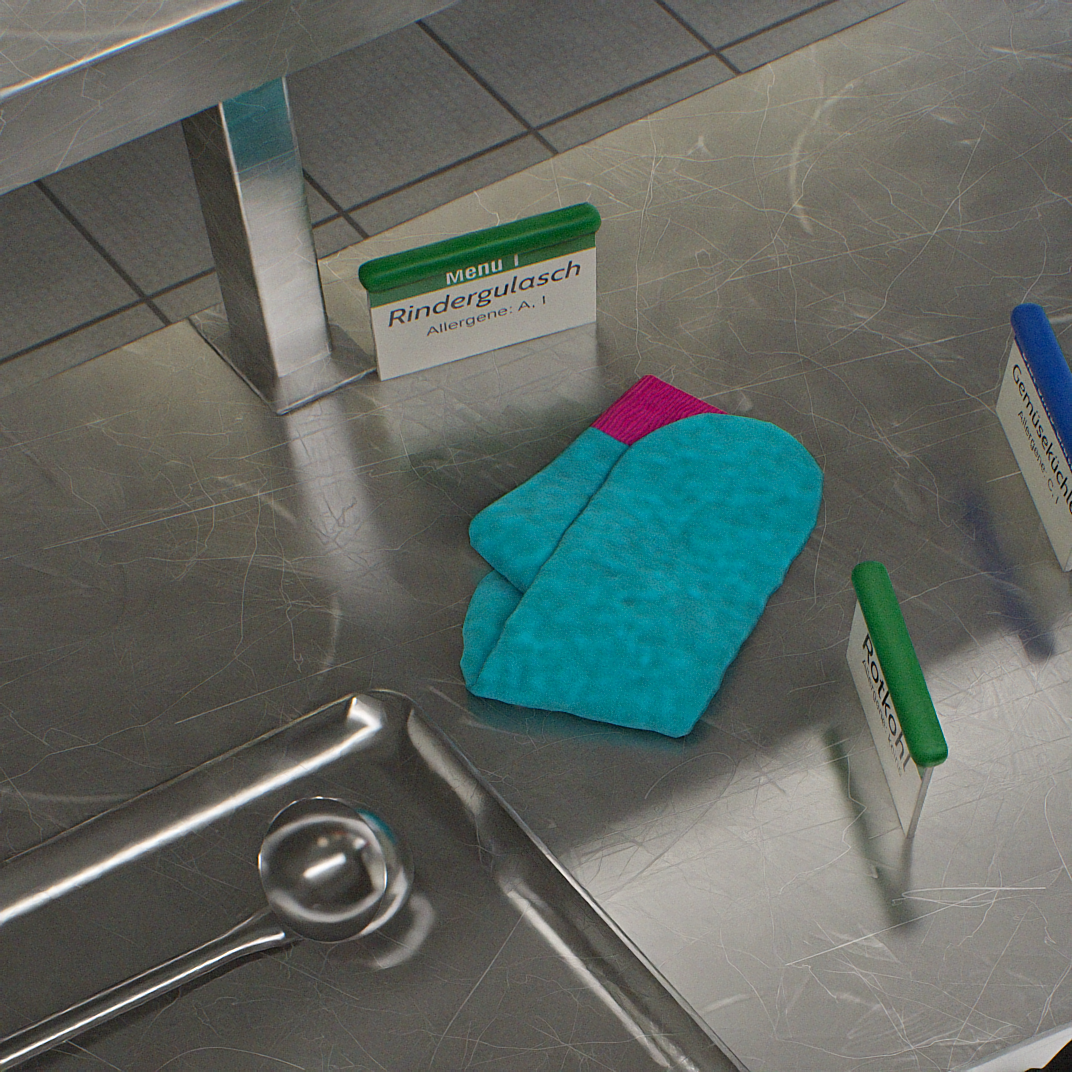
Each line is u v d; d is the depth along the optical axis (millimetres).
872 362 1133
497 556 1058
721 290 1151
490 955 997
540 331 1133
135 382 1123
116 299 2267
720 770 1038
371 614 1071
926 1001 993
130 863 1012
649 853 1021
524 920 1004
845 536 1091
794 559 1085
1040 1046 727
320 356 1124
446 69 2395
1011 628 1071
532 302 1111
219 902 1006
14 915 1000
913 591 1079
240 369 1122
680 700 1030
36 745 1040
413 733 1031
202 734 1043
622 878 1015
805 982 996
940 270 1158
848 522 1094
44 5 717
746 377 1129
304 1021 983
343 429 1113
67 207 2314
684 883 1015
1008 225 1170
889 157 1188
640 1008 982
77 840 1002
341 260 1156
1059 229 1169
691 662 1037
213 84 743
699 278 1154
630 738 1045
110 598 1072
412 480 1102
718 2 2438
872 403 1123
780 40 2417
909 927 1007
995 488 1103
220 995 987
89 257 2288
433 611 1072
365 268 1052
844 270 1157
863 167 1185
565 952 997
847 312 1146
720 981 996
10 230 2301
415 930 1001
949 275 1156
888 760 1025
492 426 1115
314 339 1110
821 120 1197
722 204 1174
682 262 1158
